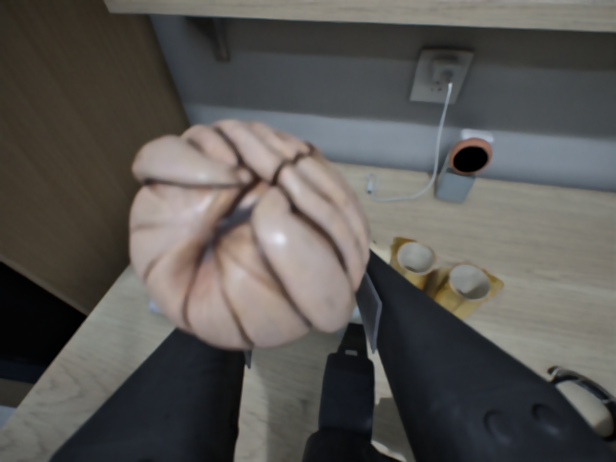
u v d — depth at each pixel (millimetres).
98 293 481
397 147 603
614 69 431
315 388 337
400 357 63
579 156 541
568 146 531
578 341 373
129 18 464
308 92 551
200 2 330
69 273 425
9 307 395
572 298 416
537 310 403
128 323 394
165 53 548
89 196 439
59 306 461
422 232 506
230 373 63
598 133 504
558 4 273
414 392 56
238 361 70
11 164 335
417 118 547
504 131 534
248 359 79
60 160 389
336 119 582
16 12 320
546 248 479
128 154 501
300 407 324
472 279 341
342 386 204
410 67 483
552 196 570
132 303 415
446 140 570
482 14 289
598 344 370
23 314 414
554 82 459
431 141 578
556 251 475
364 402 198
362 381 203
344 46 478
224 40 506
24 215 356
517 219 527
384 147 609
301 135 627
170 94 584
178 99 611
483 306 408
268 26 478
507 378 51
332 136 614
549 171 577
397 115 551
